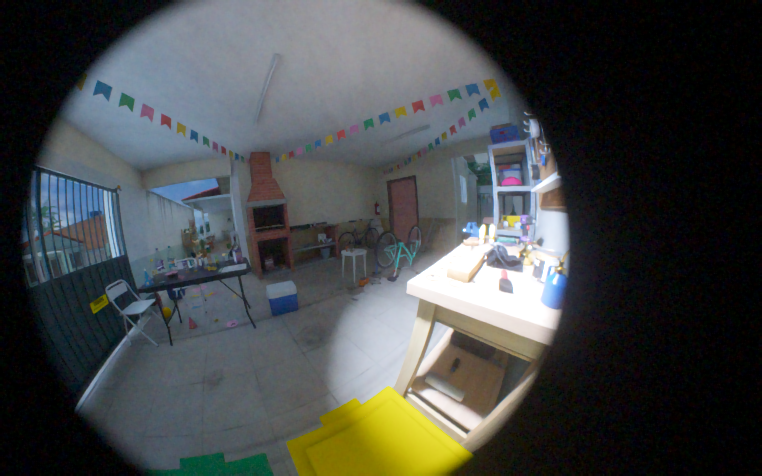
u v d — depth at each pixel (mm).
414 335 512
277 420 667
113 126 919
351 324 1545
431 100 946
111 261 1327
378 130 2311
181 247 4626
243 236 3511
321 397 811
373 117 1907
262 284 2960
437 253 3215
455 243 2961
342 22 499
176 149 2069
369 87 1257
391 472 119
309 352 1254
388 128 2198
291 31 601
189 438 465
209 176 2913
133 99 580
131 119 994
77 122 513
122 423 365
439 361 630
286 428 612
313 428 600
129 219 1930
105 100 561
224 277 1436
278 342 1422
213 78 960
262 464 190
